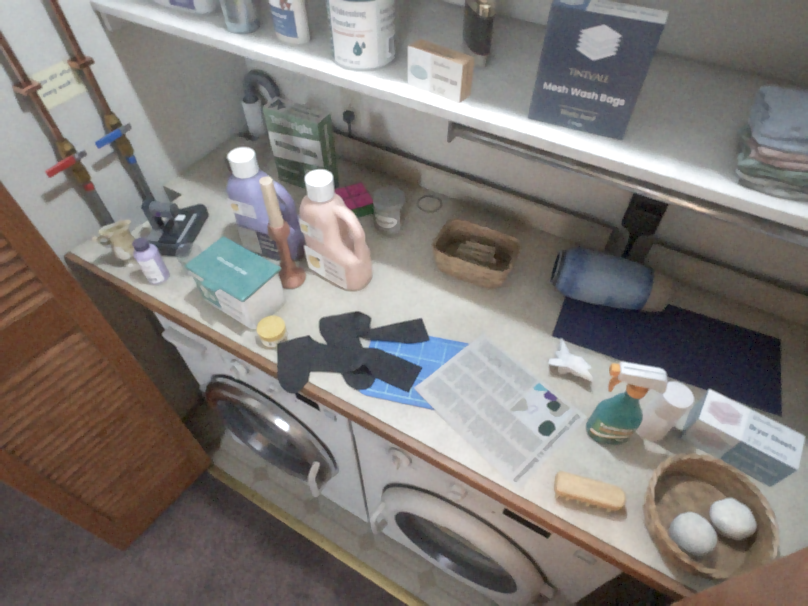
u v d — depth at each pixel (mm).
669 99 861
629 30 671
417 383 1051
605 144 774
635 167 741
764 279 1186
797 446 884
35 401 1141
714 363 1090
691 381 1061
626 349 1111
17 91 1043
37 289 1022
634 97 728
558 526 877
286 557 1664
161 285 1220
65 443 1266
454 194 1426
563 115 790
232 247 1141
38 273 1006
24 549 1673
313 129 1279
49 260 1012
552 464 947
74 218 1273
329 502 1776
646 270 1112
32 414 1152
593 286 1111
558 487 880
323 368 1072
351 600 1587
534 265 1274
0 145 1068
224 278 1081
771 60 900
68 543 1685
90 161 1251
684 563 800
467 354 1097
